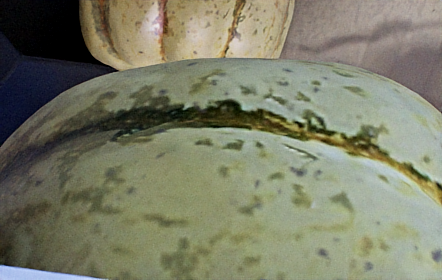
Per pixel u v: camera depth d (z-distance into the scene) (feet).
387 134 0.454
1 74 1.488
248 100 0.462
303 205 0.411
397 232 0.410
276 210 0.410
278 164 0.424
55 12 1.690
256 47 1.493
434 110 0.492
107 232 0.417
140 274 0.405
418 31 1.580
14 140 0.515
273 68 0.482
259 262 0.400
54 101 0.514
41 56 1.515
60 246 0.424
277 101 0.461
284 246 0.402
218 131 0.445
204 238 0.407
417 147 0.455
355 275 0.398
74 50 1.630
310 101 0.461
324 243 0.403
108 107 0.482
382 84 0.482
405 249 0.407
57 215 0.432
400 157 0.449
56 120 0.494
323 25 1.652
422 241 0.413
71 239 0.423
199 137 0.441
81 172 0.439
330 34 1.646
